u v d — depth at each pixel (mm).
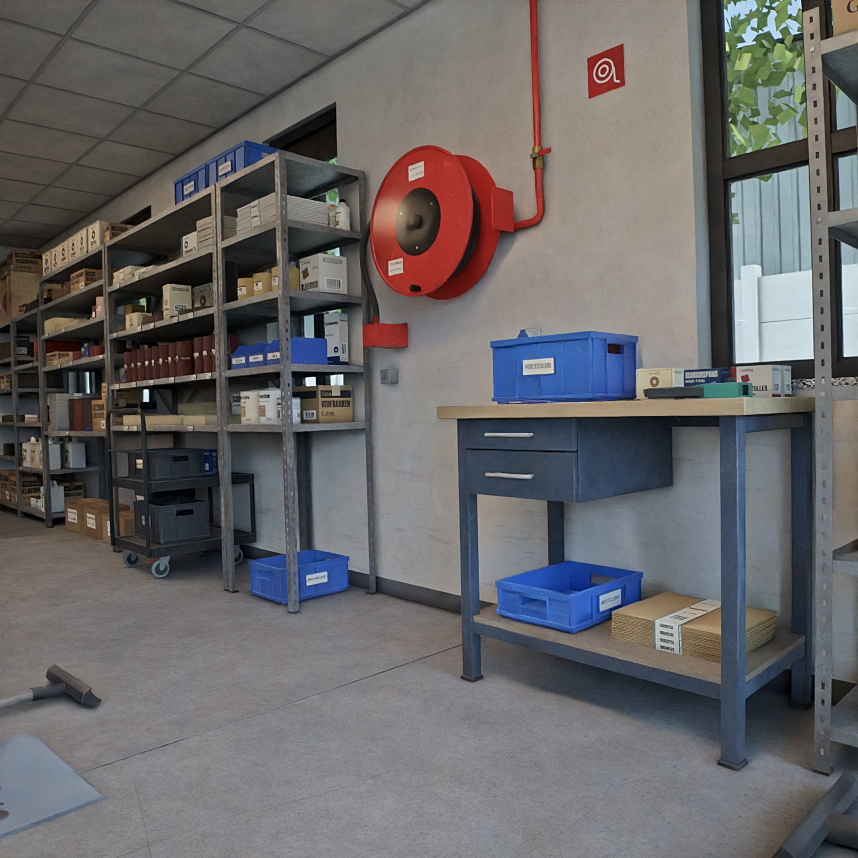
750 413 1640
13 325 6486
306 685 2347
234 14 3193
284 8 3160
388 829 1512
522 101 2788
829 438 1636
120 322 5150
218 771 1778
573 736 1927
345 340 3538
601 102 2533
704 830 1466
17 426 6460
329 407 3460
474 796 1637
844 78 1796
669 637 1932
